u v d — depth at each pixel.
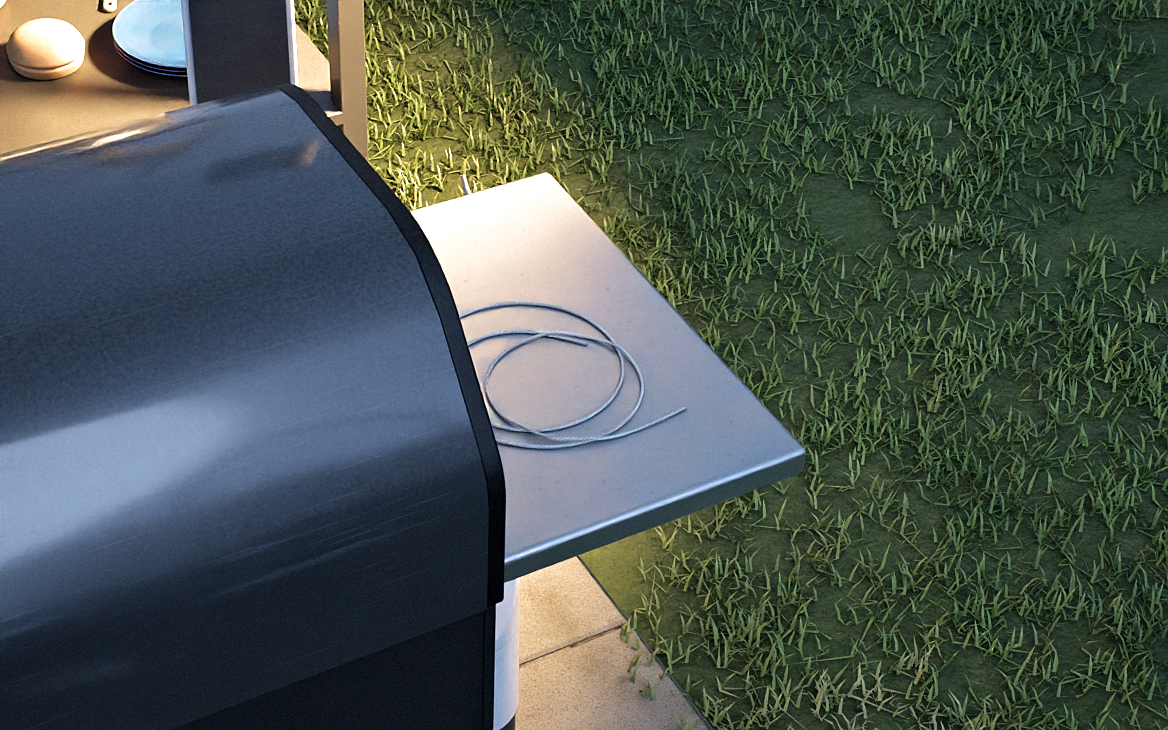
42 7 2.961
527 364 1.802
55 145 1.577
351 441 1.458
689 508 1.703
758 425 1.755
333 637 1.508
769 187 3.490
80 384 1.394
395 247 1.494
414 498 1.477
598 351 1.819
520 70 3.758
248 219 1.502
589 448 1.727
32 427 1.377
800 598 2.822
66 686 1.406
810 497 2.949
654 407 1.767
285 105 1.615
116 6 2.963
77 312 1.420
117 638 1.404
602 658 2.733
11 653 1.369
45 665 1.386
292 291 1.457
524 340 1.821
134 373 1.407
